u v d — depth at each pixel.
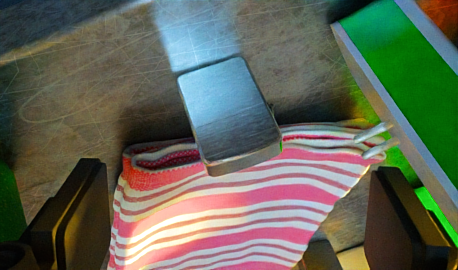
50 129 0.253
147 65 0.240
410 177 0.443
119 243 0.328
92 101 0.247
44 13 0.222
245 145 0.220
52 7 0.223
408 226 0.121
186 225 0.354
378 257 0.143
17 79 0.222
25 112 0.239
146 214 0.310
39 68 0.221
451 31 0.296
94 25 0.213
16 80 0.223
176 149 0.278
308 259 0.475
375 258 0.146
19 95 0.230
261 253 0.438
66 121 0.253
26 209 0.300
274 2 0.235
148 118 0.271
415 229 0.119
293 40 0.259
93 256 0.143
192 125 0.231
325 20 0.255
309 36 0.260
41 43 0.213
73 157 0.276
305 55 0.271
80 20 0.214
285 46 0.261
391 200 0.132
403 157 0.408
